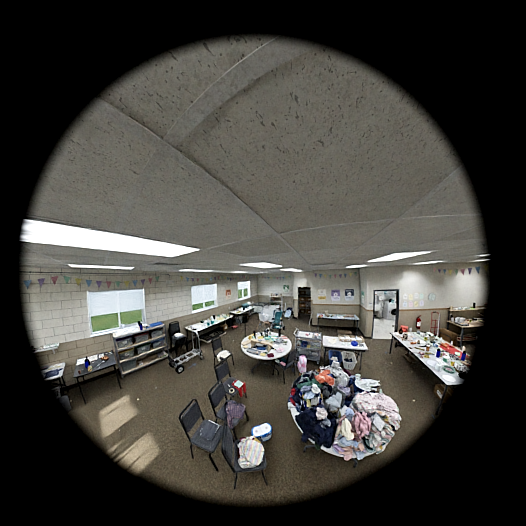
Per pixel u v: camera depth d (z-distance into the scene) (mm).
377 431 714
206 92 92
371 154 165
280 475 815
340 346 2832
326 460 901
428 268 2941
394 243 776
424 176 168
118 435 960
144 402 1717
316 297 6006
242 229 608
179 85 80
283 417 1708
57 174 118
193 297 5048
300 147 181
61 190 155
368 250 1094
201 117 123
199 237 694
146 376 2445
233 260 1780
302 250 1157
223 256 1402
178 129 134
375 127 116
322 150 181
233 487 688
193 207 378
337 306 5477
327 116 120
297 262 2244
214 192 313
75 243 482
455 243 576
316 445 832
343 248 1042
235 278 7621
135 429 1155
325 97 96
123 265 1764
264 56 60
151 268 2608
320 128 141
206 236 686
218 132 152
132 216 366
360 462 749
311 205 386
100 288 2302
